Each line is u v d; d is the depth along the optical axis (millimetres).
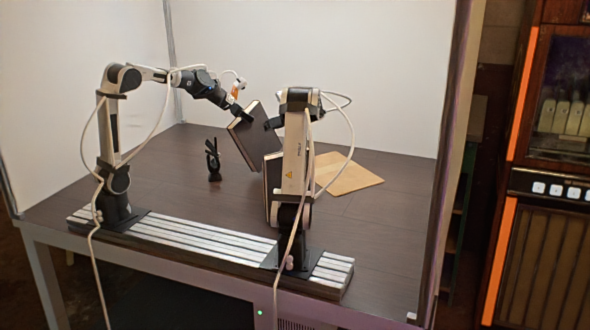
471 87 1448
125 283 2445
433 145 1803
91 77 1685
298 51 1860
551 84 2125
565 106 1778
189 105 2163
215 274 1222
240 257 1215
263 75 1960
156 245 1282
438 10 1610
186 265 1251
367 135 1890
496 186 2011
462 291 2360
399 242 1329
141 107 1957
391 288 1157
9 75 1395
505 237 1831
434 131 1781
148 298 1999
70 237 1394
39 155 1532
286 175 1127
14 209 1454
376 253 1285
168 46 2056
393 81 1765
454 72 808
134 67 1245
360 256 1274
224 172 1737
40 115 1513
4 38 1363
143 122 1983
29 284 2447
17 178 1470
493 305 1968
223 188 1626
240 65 1982
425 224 1410
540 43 1534
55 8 1506
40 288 1585
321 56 1832
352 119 1887
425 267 976
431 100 1739
